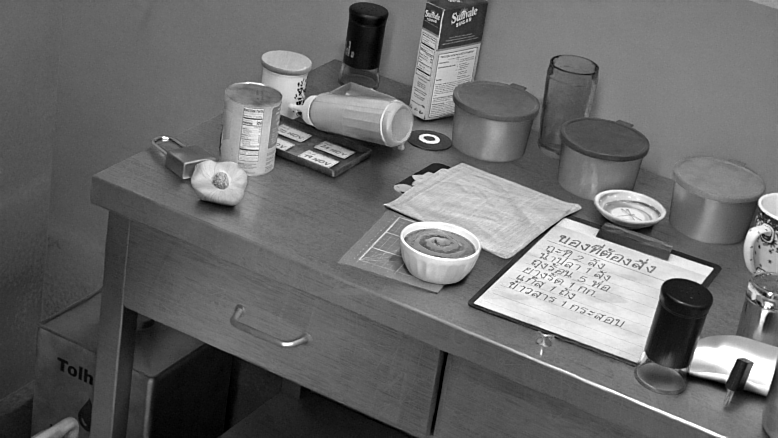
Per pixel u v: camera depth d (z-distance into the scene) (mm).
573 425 2153
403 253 2258
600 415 2111
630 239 2419
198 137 2544
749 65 2543
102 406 2560
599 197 2502
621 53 2635
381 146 2603
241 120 2424
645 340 2198
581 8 2645
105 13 3097
